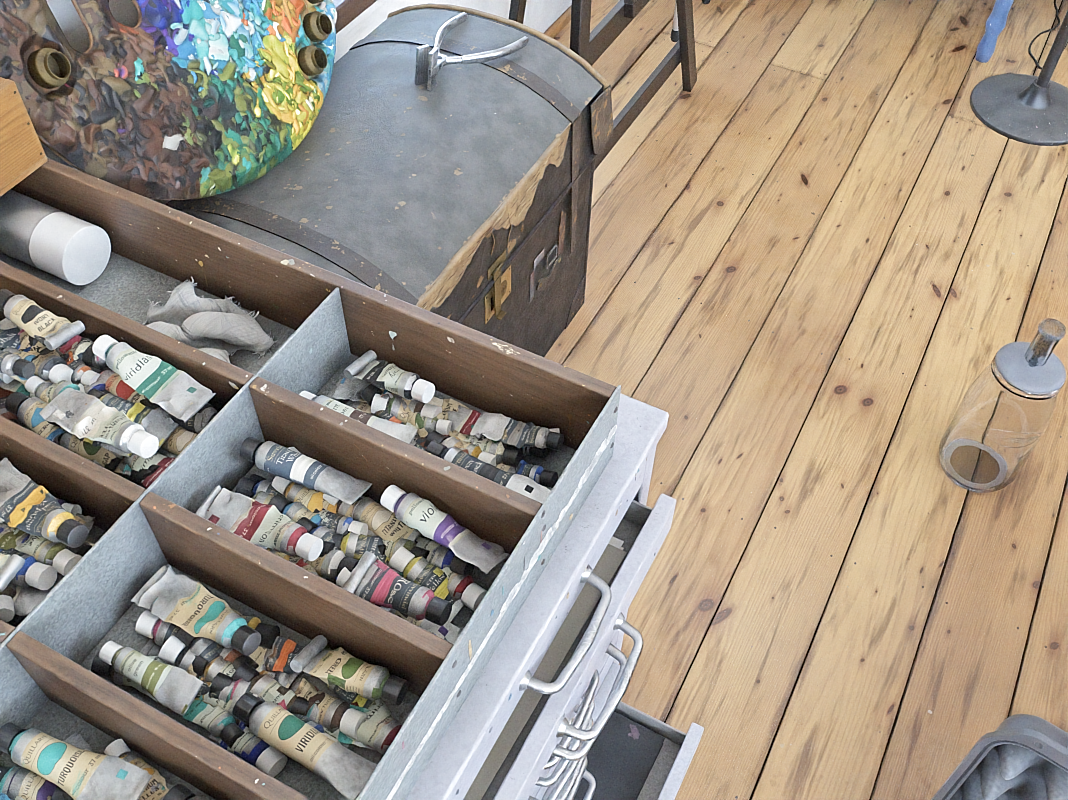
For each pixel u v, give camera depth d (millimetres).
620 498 936
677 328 2074
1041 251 2240
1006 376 1646
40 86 1151
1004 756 1055
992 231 2279
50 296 949
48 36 1152
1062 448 1898
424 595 788
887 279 2175
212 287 1071
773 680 1599
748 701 1576
